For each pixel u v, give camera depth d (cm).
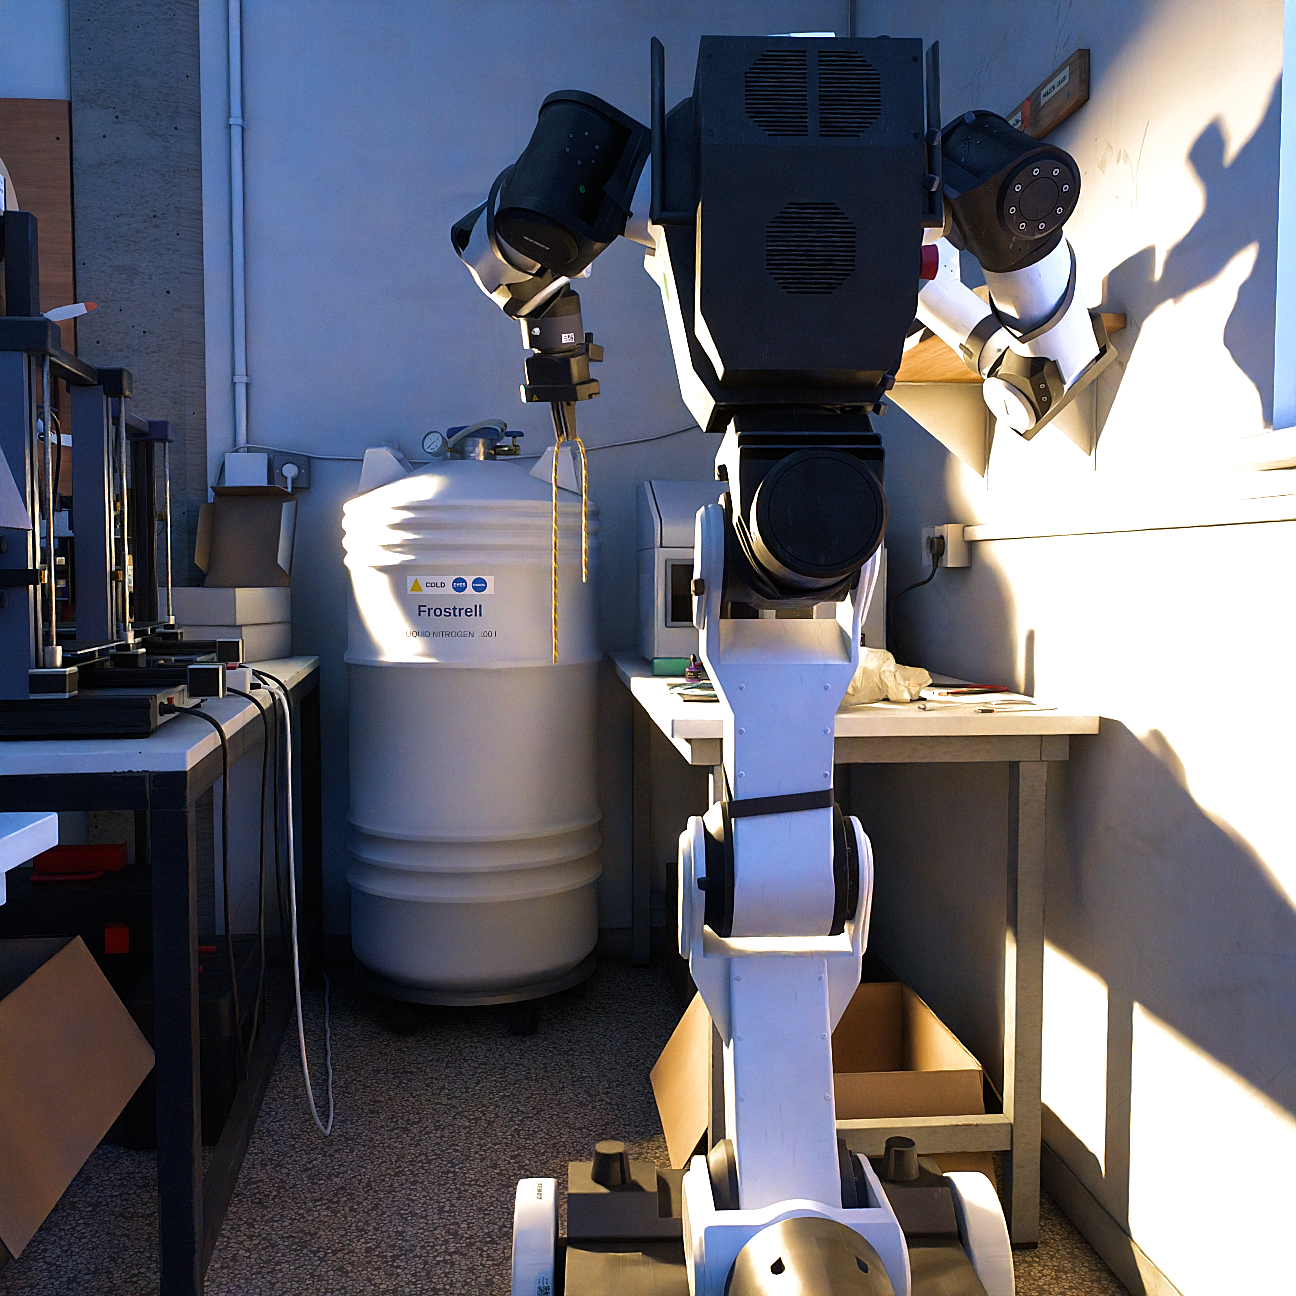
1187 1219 154.2
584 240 126.6
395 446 299.3
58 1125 170.5
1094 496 178.7
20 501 98.6
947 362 197.6
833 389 122.8
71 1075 180.1
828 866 131.1
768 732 131.1
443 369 303.7
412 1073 241.5
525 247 130.7
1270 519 133.8
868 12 295.7
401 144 300.0
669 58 304.2
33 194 289.8
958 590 235.5
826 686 130.7
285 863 301.2
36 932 246.2
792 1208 120.5
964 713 173.9
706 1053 200.9
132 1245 179.9
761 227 113.9
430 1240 181.3
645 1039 259.1
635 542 309.8
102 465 175.9
